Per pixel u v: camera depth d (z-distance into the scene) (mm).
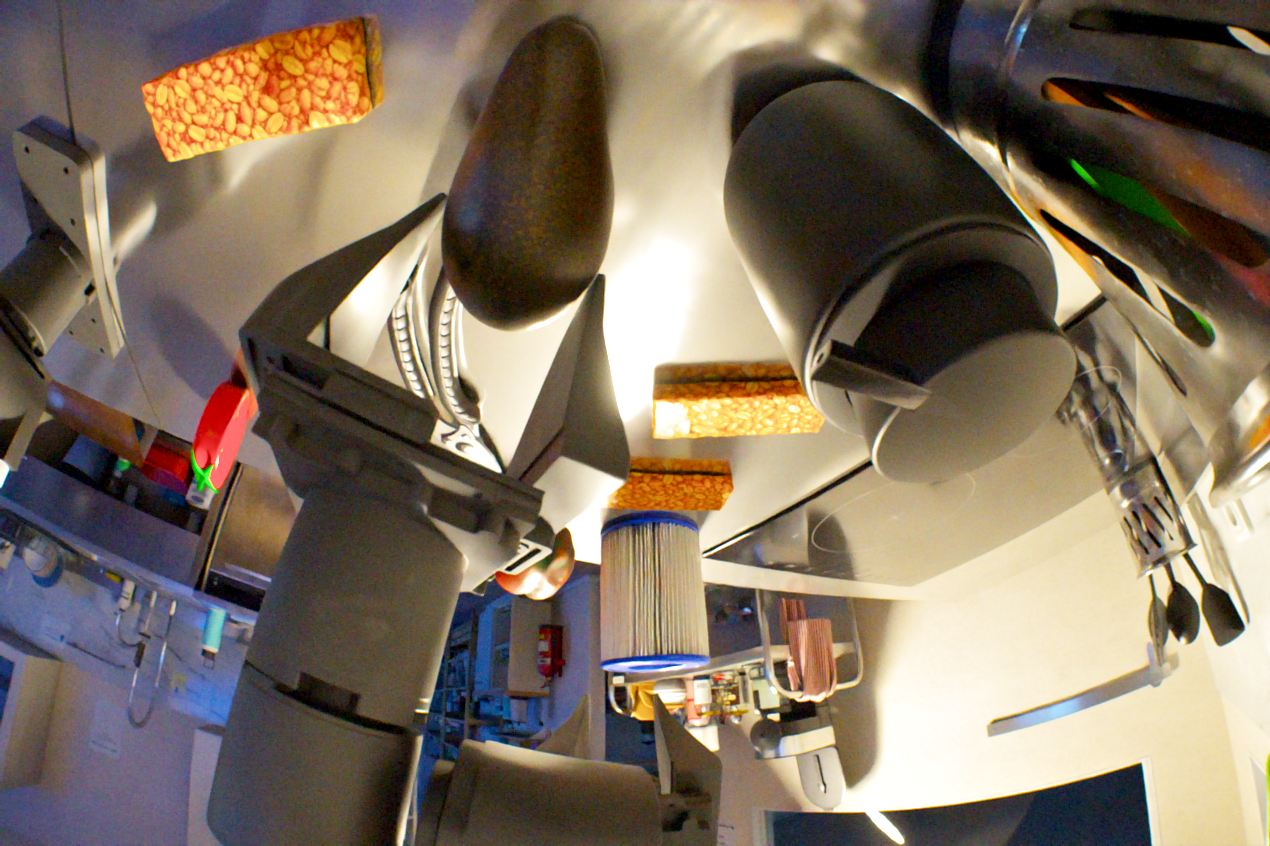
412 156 159
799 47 128
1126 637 638
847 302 96
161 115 96
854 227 94
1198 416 58
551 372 166
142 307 188
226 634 1573
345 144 148
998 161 118
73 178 96
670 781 165
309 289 98
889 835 2400
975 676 993
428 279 213
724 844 1431
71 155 88
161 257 165
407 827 1644
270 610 86
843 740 1274
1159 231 54
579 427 126
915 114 104
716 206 189
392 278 134
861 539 527
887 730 1158
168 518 1729
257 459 348
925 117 106
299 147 143
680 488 369
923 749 1021
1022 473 418
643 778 100
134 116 97
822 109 113
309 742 70
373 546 102
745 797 1483
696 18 121
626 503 387
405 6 106
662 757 191
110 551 1056
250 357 93
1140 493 446
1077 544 860
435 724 5639
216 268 182
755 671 1297
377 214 179
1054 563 907
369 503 106
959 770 887
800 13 116
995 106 99
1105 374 272
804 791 1201
